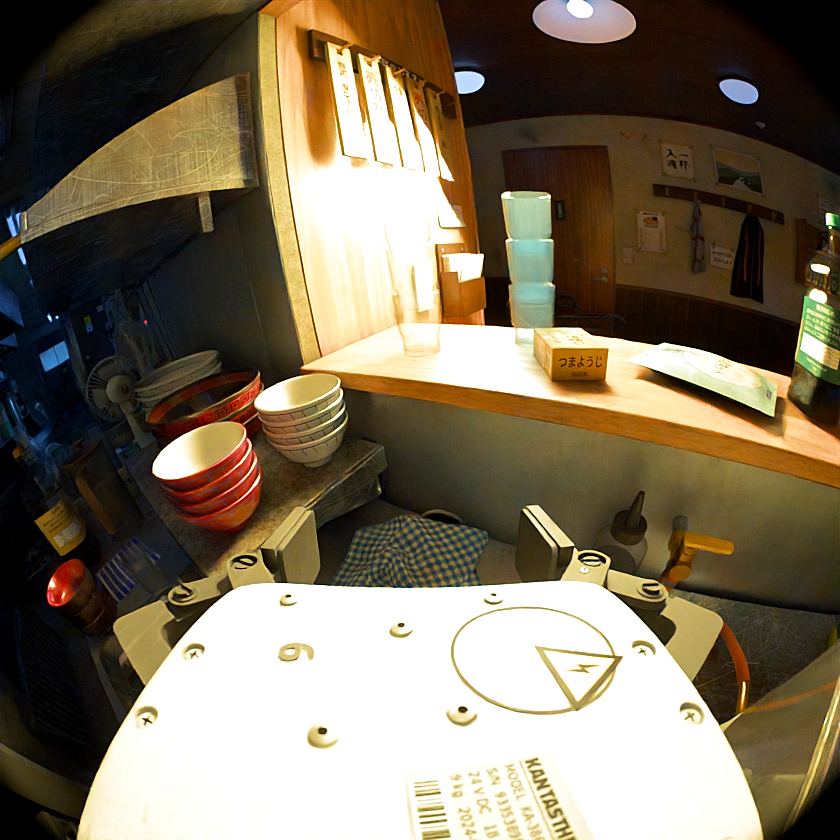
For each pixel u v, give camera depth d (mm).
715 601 298
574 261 2057
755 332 1464
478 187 2102
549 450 374
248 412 446
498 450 416
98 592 324
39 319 3282
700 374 289
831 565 170
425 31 464
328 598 67
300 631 53
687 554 249
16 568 910
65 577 312
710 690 200
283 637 51
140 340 1029
